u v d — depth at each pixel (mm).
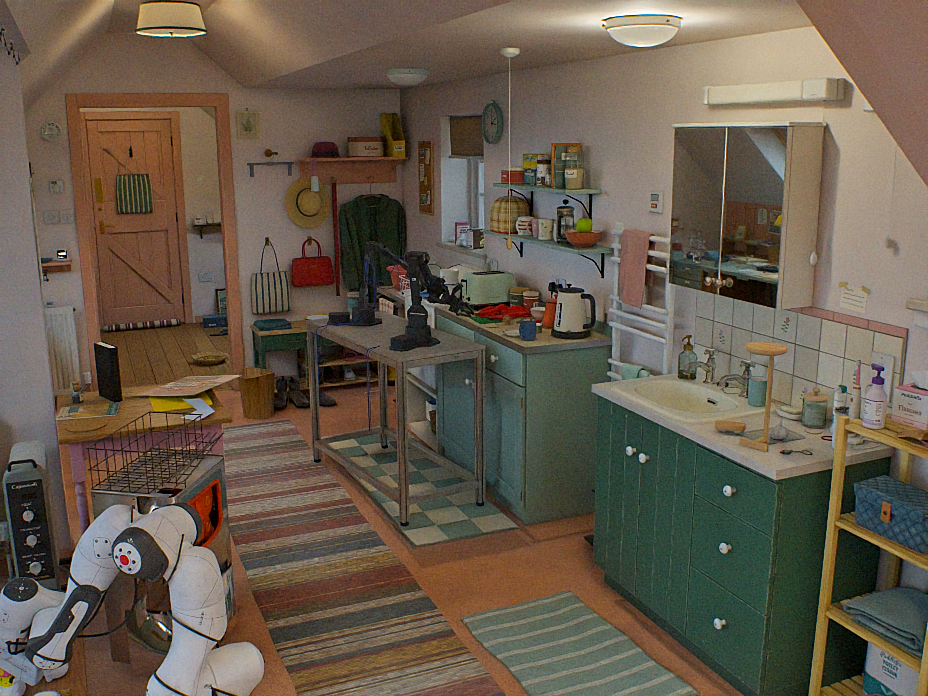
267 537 4201
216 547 3232
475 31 3130
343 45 3833
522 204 4877
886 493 2490
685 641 3252
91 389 6286
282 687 3039
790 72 3066
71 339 6071
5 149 3500
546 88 4664
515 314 4748
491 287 4978
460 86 5681
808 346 3108
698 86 3532
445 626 3419
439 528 4296
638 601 3527
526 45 3614
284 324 6517
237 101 6278
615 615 3494
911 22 1503
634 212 4035
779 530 2687
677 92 3659
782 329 3220
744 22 2874
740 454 2757
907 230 2686
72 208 5996
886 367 2786
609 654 3214
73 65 5815
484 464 4504
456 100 5761
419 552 4051
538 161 4538
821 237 3015
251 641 3325
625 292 3926
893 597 2652
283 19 4091
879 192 2770
